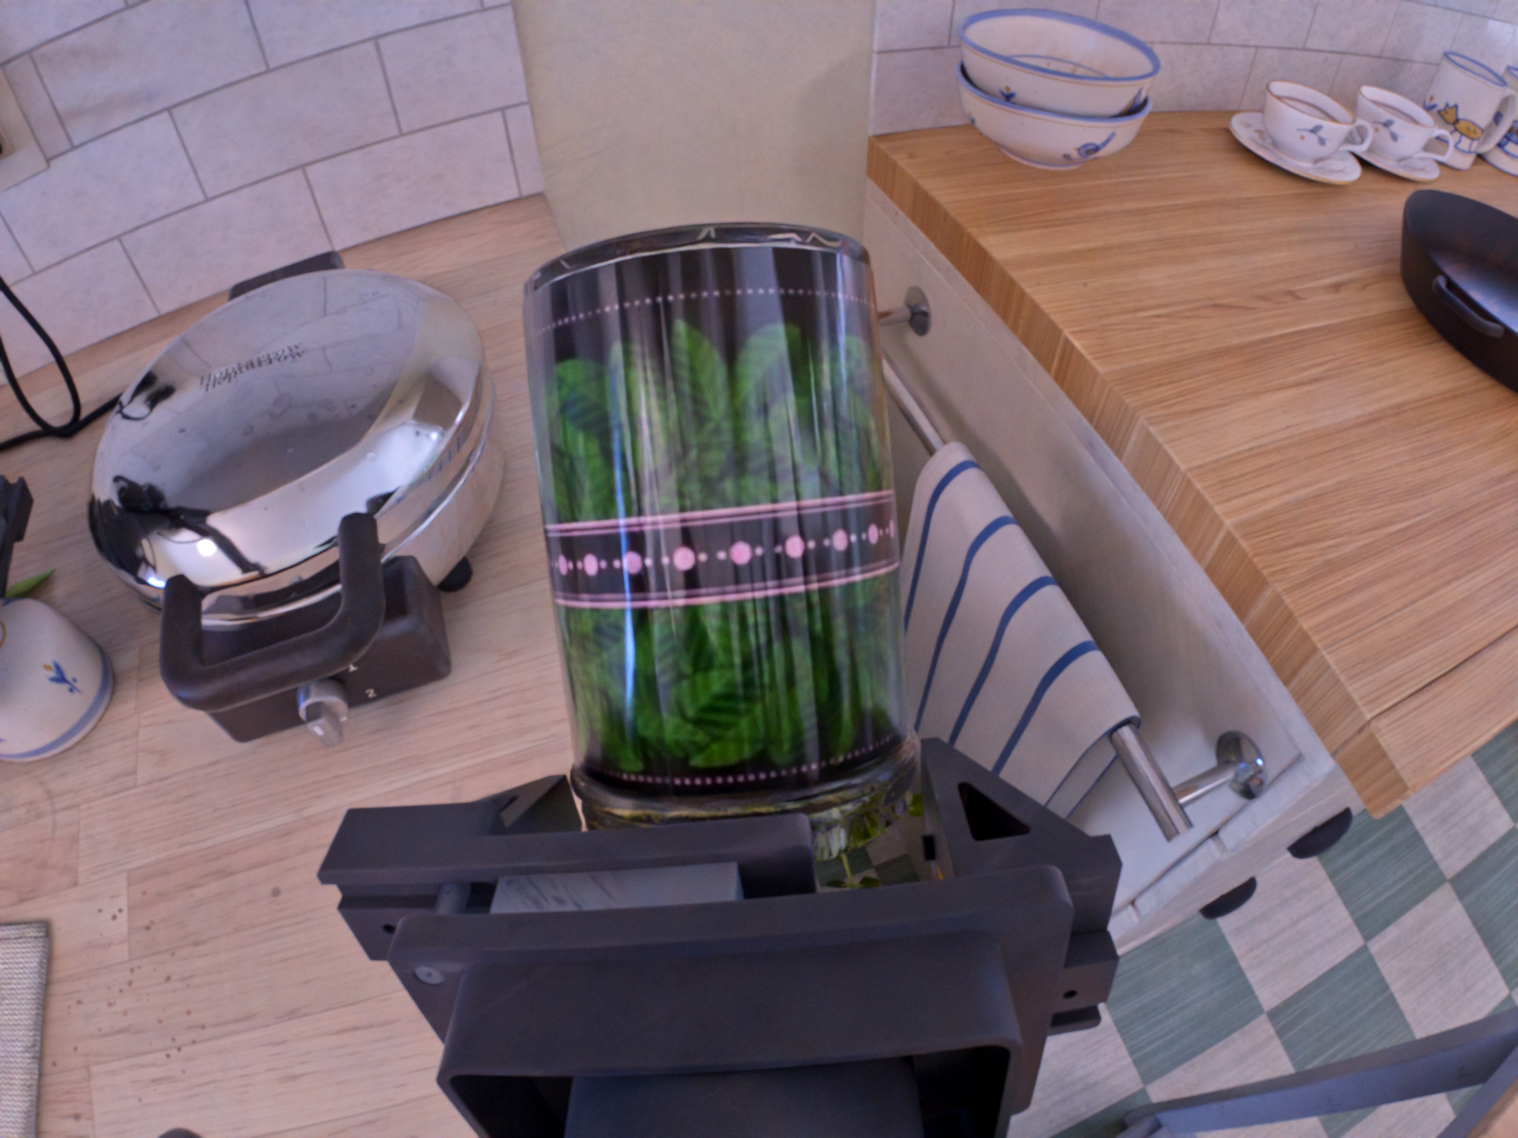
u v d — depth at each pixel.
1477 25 0.719
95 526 0.311
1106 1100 1.031
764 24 0.567
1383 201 0.660
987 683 0.597
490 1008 0.114
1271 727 0.431
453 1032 0.112
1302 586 0.400
